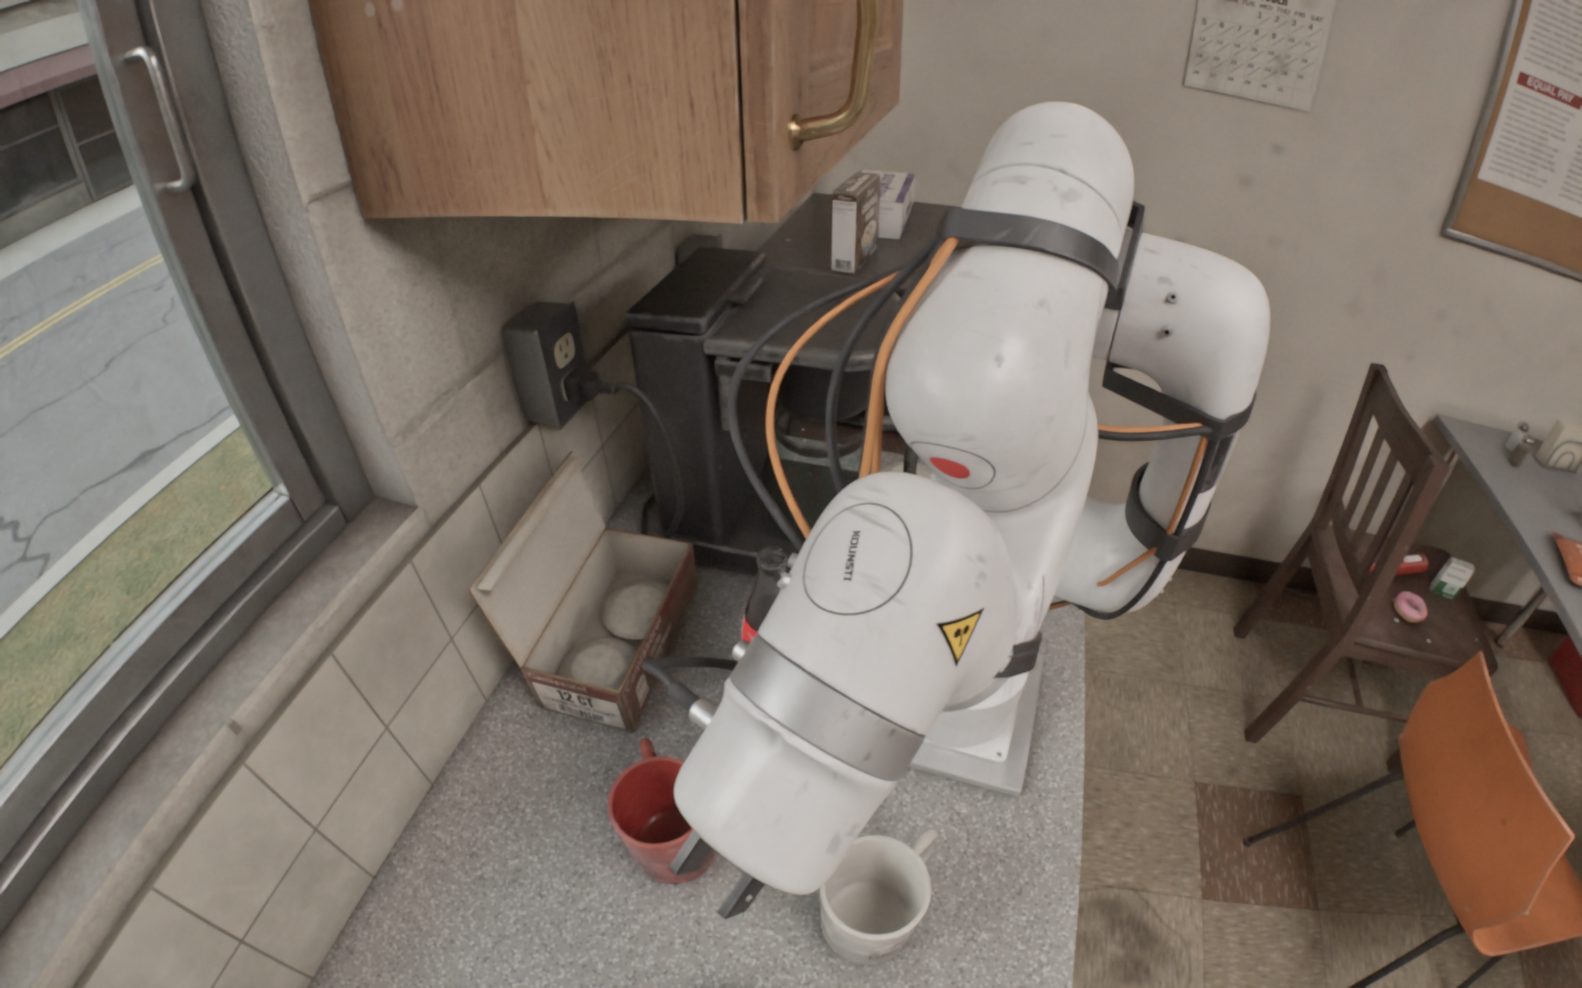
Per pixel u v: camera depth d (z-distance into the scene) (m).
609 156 0.368
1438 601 1.306
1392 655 1.247
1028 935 0.503
